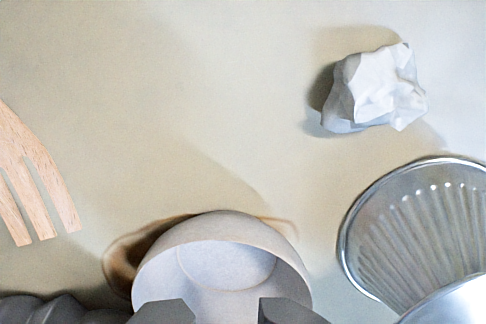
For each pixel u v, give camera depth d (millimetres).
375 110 205
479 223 238
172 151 261
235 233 232
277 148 259
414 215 248
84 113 250
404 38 226
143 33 228
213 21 225
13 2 219
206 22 225
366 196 267
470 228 235
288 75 238
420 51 229
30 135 252
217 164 264
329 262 298
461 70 233
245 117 250
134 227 287
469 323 196
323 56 233
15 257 305
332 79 238
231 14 223
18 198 280
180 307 173
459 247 228
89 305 324
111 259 300
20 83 241
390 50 209
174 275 290
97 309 298
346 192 272
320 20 224
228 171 266
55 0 219
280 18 224
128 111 249
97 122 253
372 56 206
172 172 267
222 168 265
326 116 227
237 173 267
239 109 248
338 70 226
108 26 226
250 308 297
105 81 241
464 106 243
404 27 223
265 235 239
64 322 266
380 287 263
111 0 220
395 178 262
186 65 236
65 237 293
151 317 162
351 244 281
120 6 221
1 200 271
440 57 230
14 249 301
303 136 255
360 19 223
